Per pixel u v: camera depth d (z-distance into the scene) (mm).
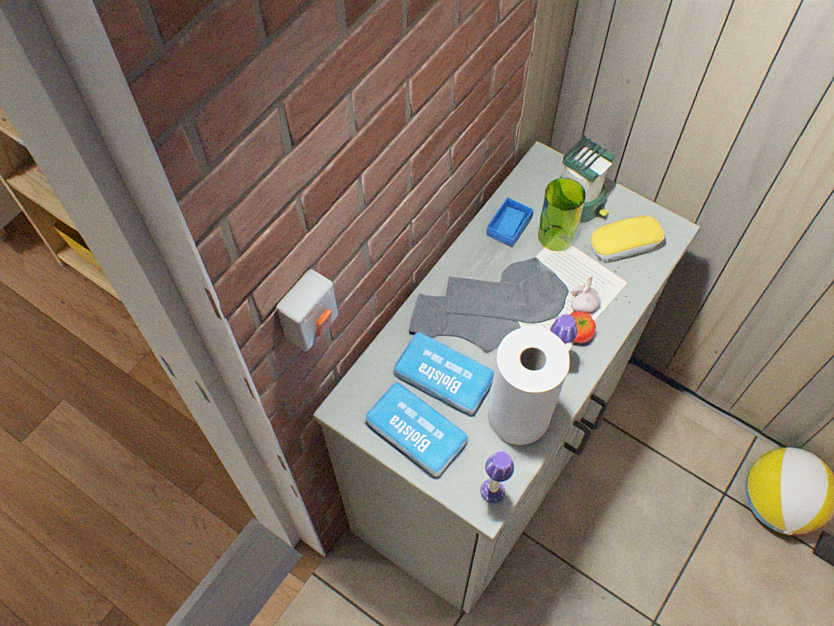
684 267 2038
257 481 1768
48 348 2548
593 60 1724
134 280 1110
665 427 2409
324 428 1606
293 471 1672
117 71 725
